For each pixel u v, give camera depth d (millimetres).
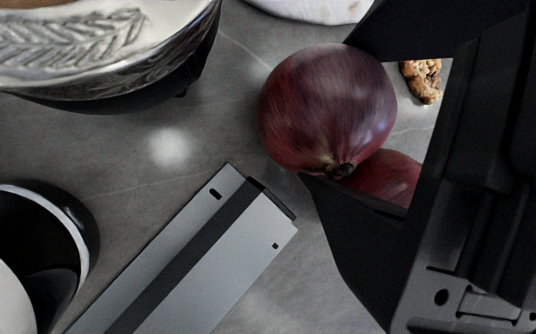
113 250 131
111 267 131
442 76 217
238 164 152
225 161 149
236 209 136
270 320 175
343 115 88
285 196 167
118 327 126
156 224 138
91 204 124
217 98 142
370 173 129
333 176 108
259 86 151
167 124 134
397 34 86
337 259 57
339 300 199
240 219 130
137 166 131
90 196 124
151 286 134
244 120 150
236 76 145
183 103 136
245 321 167
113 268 132
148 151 132
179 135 137
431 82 192
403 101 200
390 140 199
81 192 122
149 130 131
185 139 138
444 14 70
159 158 134
